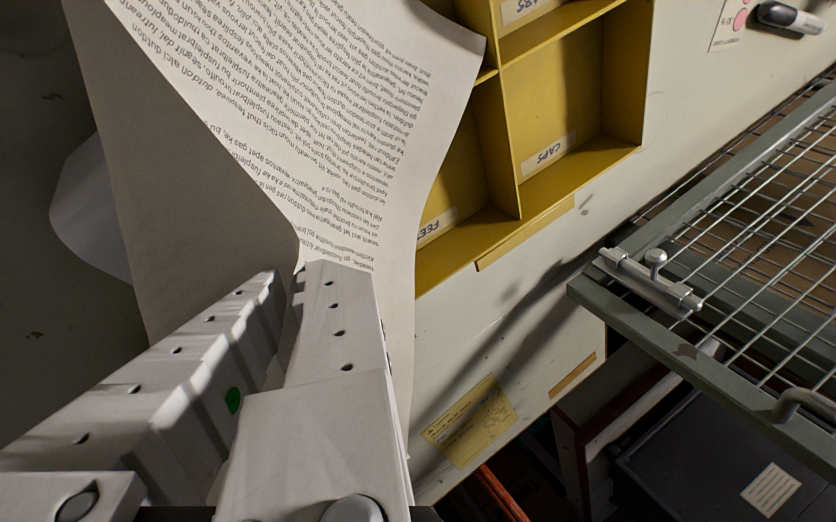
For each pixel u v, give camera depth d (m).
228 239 0.116
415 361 0.432
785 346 0.386
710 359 0.362
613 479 1.189
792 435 0.312
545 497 2.319
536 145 0.365
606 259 0.444
